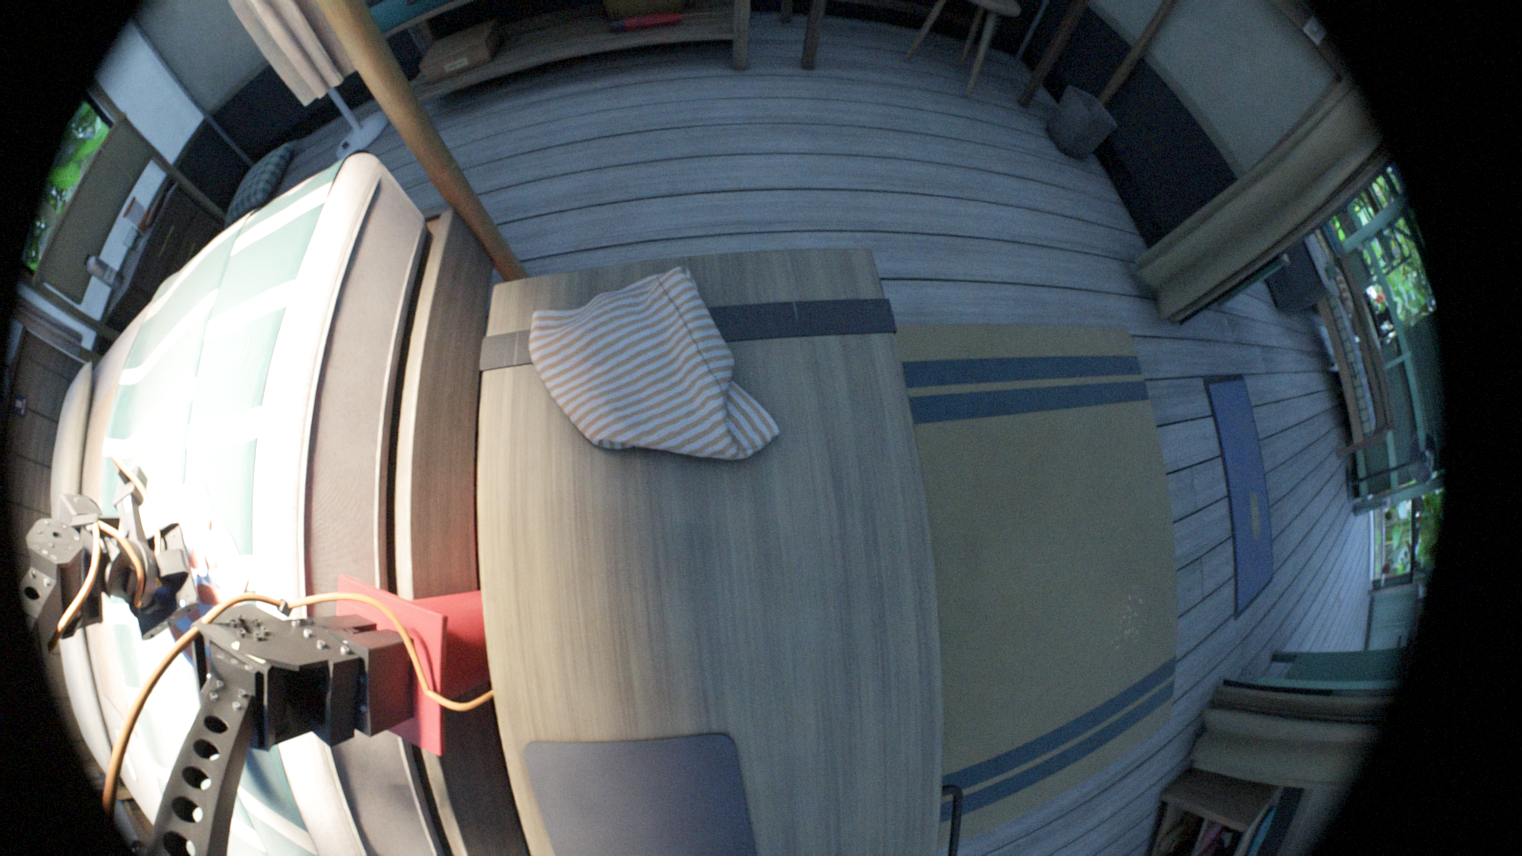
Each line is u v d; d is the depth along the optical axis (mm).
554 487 391
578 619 362
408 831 304
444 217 596
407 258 524
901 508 390
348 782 256
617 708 342
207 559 230
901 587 372
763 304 436
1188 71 521
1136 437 872
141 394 297
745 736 338
